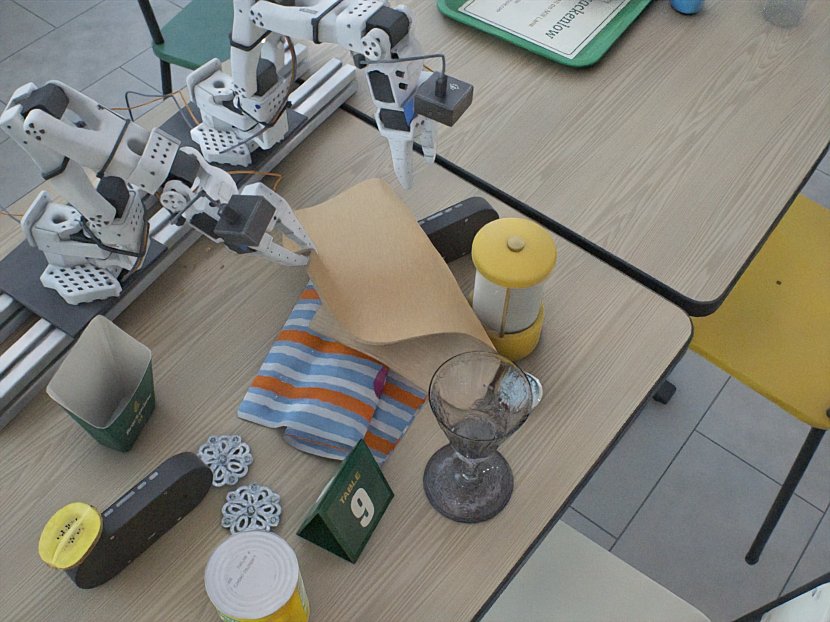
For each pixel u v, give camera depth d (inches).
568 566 43.73
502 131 45.94
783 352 51.99
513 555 32.23
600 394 36.49
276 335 37.84
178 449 34.45
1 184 83.51
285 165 44.03
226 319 38.28
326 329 36.79
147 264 37.66
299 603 28.52
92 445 34.42
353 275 37.42
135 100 91.15
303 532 32.50
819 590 31.62
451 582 31.56
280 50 37.82
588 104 47.46
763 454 68.07
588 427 35.54
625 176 44.21
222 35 69.02
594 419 35.77
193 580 31.31
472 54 49.79
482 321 36.08
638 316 38.96
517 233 34.05
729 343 52.16
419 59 30.37
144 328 37.88
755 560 62.09
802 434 69.21
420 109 31.91
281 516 32.91
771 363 51.39
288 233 35.47
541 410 35.97
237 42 35.49
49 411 35.28
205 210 31.92
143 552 31.87
